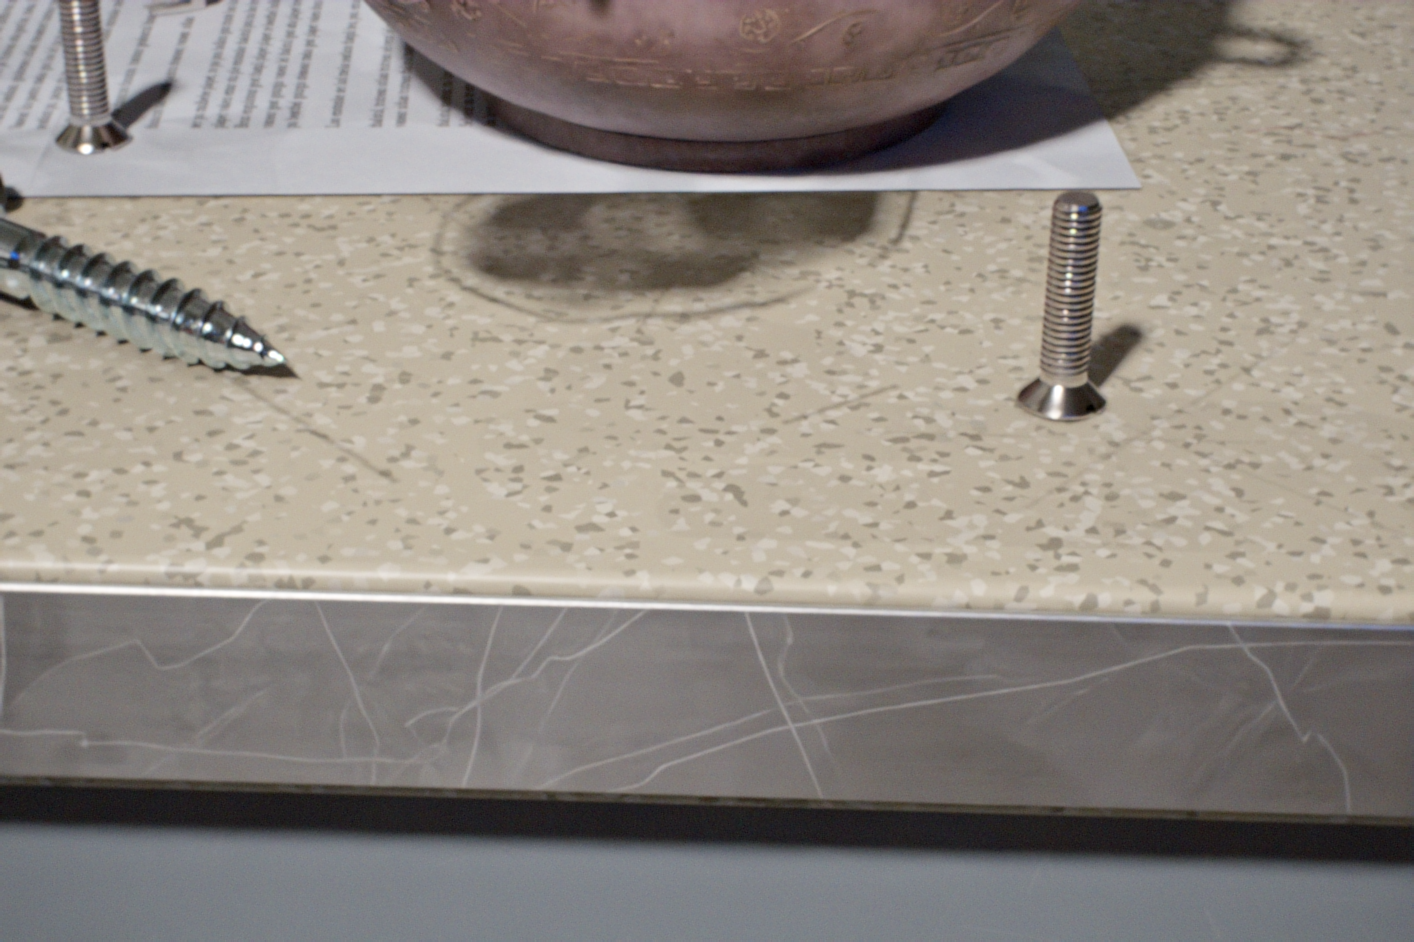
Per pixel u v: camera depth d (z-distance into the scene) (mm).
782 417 429
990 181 516
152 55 569
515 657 388
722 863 421
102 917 429
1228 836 417
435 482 407
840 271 479
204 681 391
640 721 392
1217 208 509
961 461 417
